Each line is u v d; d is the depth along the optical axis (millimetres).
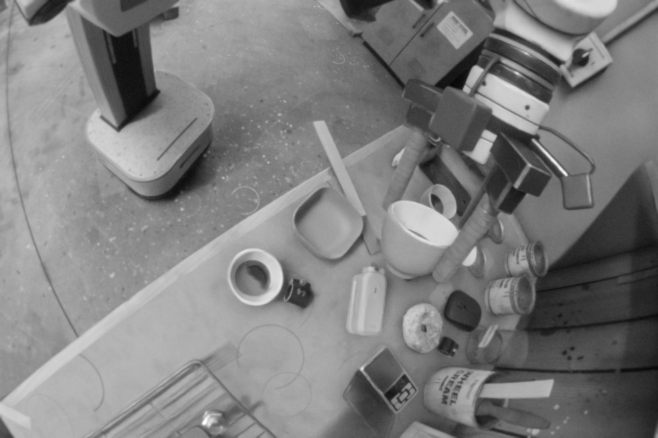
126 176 861
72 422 205
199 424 296
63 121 962
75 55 1044
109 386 258
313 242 449
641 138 352
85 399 231
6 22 740
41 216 825
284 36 1721
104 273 925
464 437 431
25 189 798
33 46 888
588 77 371
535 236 705
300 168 1468
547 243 681
